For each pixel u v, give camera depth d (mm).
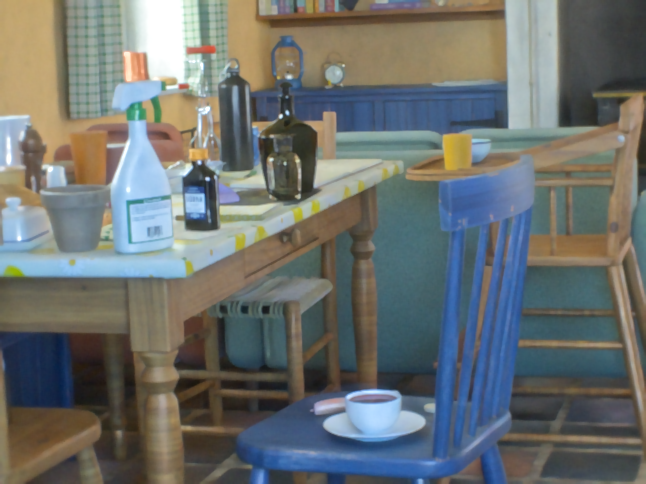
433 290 4171
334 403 2602
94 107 4910
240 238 2597
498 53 6718
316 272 4251
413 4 6590
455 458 2348
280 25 6947
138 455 4038
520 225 2426
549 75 6225
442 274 4156
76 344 4510
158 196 2444
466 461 2379
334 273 3965
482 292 3521
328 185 3287
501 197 2316
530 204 2457
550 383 4614
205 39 5917
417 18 6771
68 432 2567
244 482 3758
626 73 6570
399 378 4755
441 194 2229
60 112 4906
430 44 6794
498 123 6438
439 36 6778
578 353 4085
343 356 4269
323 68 6945
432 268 4161
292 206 2951
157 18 6012
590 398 4428
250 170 3660
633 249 3744
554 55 6209
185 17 5879
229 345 4358
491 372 2472
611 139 3385
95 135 3262
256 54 6803
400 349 4220
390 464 2346
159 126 4497
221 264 2737
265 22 6926
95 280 2479
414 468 2334
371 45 6868
